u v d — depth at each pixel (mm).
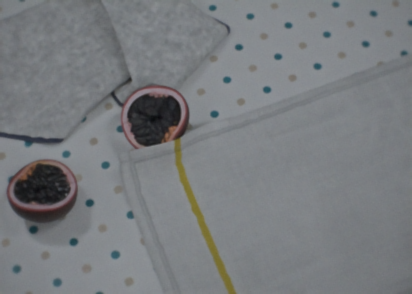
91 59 690
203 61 698
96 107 682
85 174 653
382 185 633
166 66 669
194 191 640
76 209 639
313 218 623
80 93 672
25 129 674
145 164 637
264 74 688
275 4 722
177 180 644
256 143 657
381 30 703
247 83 685
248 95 679
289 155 650
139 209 635
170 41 678
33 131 672
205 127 655
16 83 696
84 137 669
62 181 623
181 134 638
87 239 627
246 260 611
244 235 620
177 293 601
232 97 679
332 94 674
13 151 667
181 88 686
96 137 669
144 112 644
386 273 599
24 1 741
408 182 633
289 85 682
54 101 677
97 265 616
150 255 617
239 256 612
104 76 676
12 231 633
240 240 618
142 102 646
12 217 639
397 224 617
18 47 703
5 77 699
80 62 689
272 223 623
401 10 713
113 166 655
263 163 648
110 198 642
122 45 671
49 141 663
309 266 605
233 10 722
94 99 669
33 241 628
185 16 690
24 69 699
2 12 737
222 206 632
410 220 618
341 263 605
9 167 660
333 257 608
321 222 621
